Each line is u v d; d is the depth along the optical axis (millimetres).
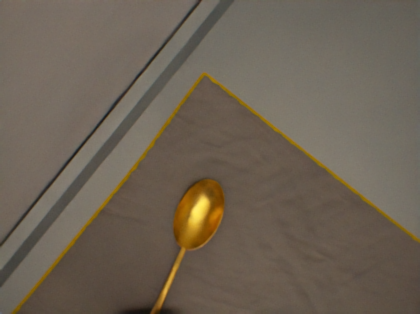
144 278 995
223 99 1011
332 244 998
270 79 1013
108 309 993
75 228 1001
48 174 893
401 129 1008
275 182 1003
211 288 994
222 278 995
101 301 994
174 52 935
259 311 992
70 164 926
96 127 941
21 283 996
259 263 996
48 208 923
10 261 928
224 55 1016
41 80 633
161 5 803
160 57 935
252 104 1011
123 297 994
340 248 997
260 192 1003
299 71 1014
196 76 1014
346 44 1016
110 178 1005
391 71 1014
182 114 1010
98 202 1003
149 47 890
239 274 995
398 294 993
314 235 999
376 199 1002
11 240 920
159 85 974
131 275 996
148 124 1010
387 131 1008
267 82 1013
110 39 726
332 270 996
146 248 998
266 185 1003
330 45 1016
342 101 1011
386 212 1001
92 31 661
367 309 992
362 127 1009
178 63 983
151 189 1003
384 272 995
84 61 702
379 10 1019
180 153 1006
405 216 1001
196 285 995
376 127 1009
